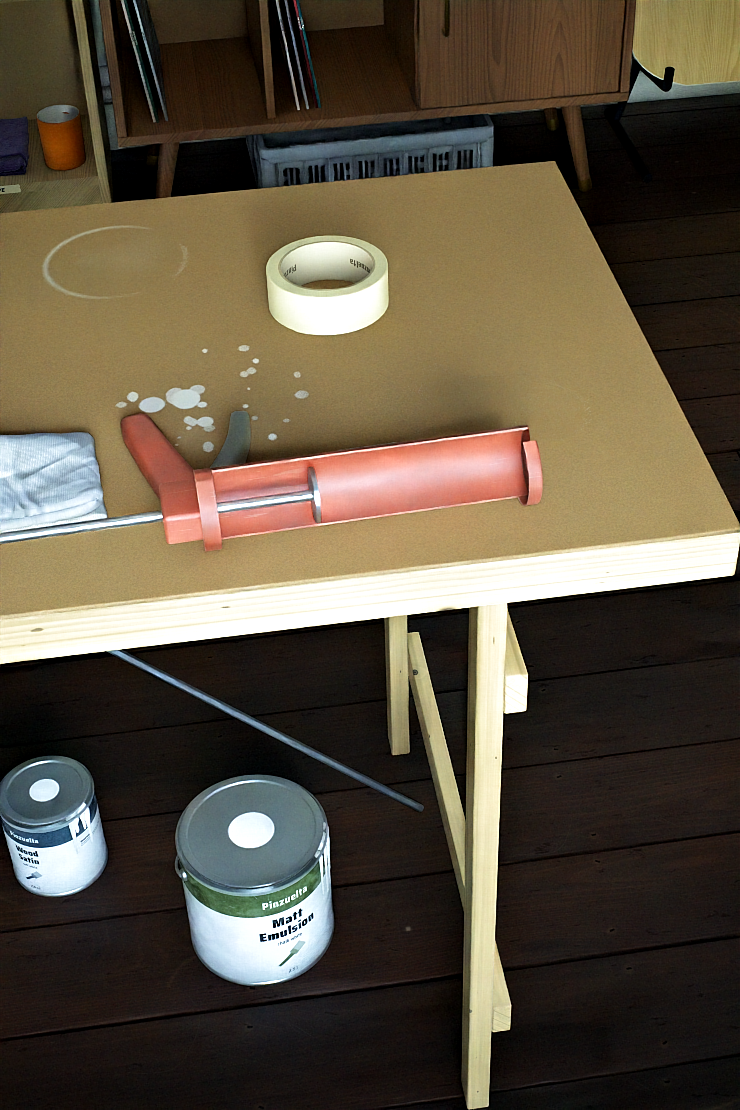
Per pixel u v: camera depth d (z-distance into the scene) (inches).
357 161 113.33
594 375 49.82
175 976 68.12
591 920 69.72
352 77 115.17
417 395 49.26
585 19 108.31
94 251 56.44
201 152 125.71
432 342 51.46
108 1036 66.00
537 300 53.20
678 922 69.52
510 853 72.64
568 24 108.37
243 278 54.77
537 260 55.15
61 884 70.94
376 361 50.73
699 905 70.16
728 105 129.55
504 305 53.02
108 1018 66.66
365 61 117.20
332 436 47.78
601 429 47.68
